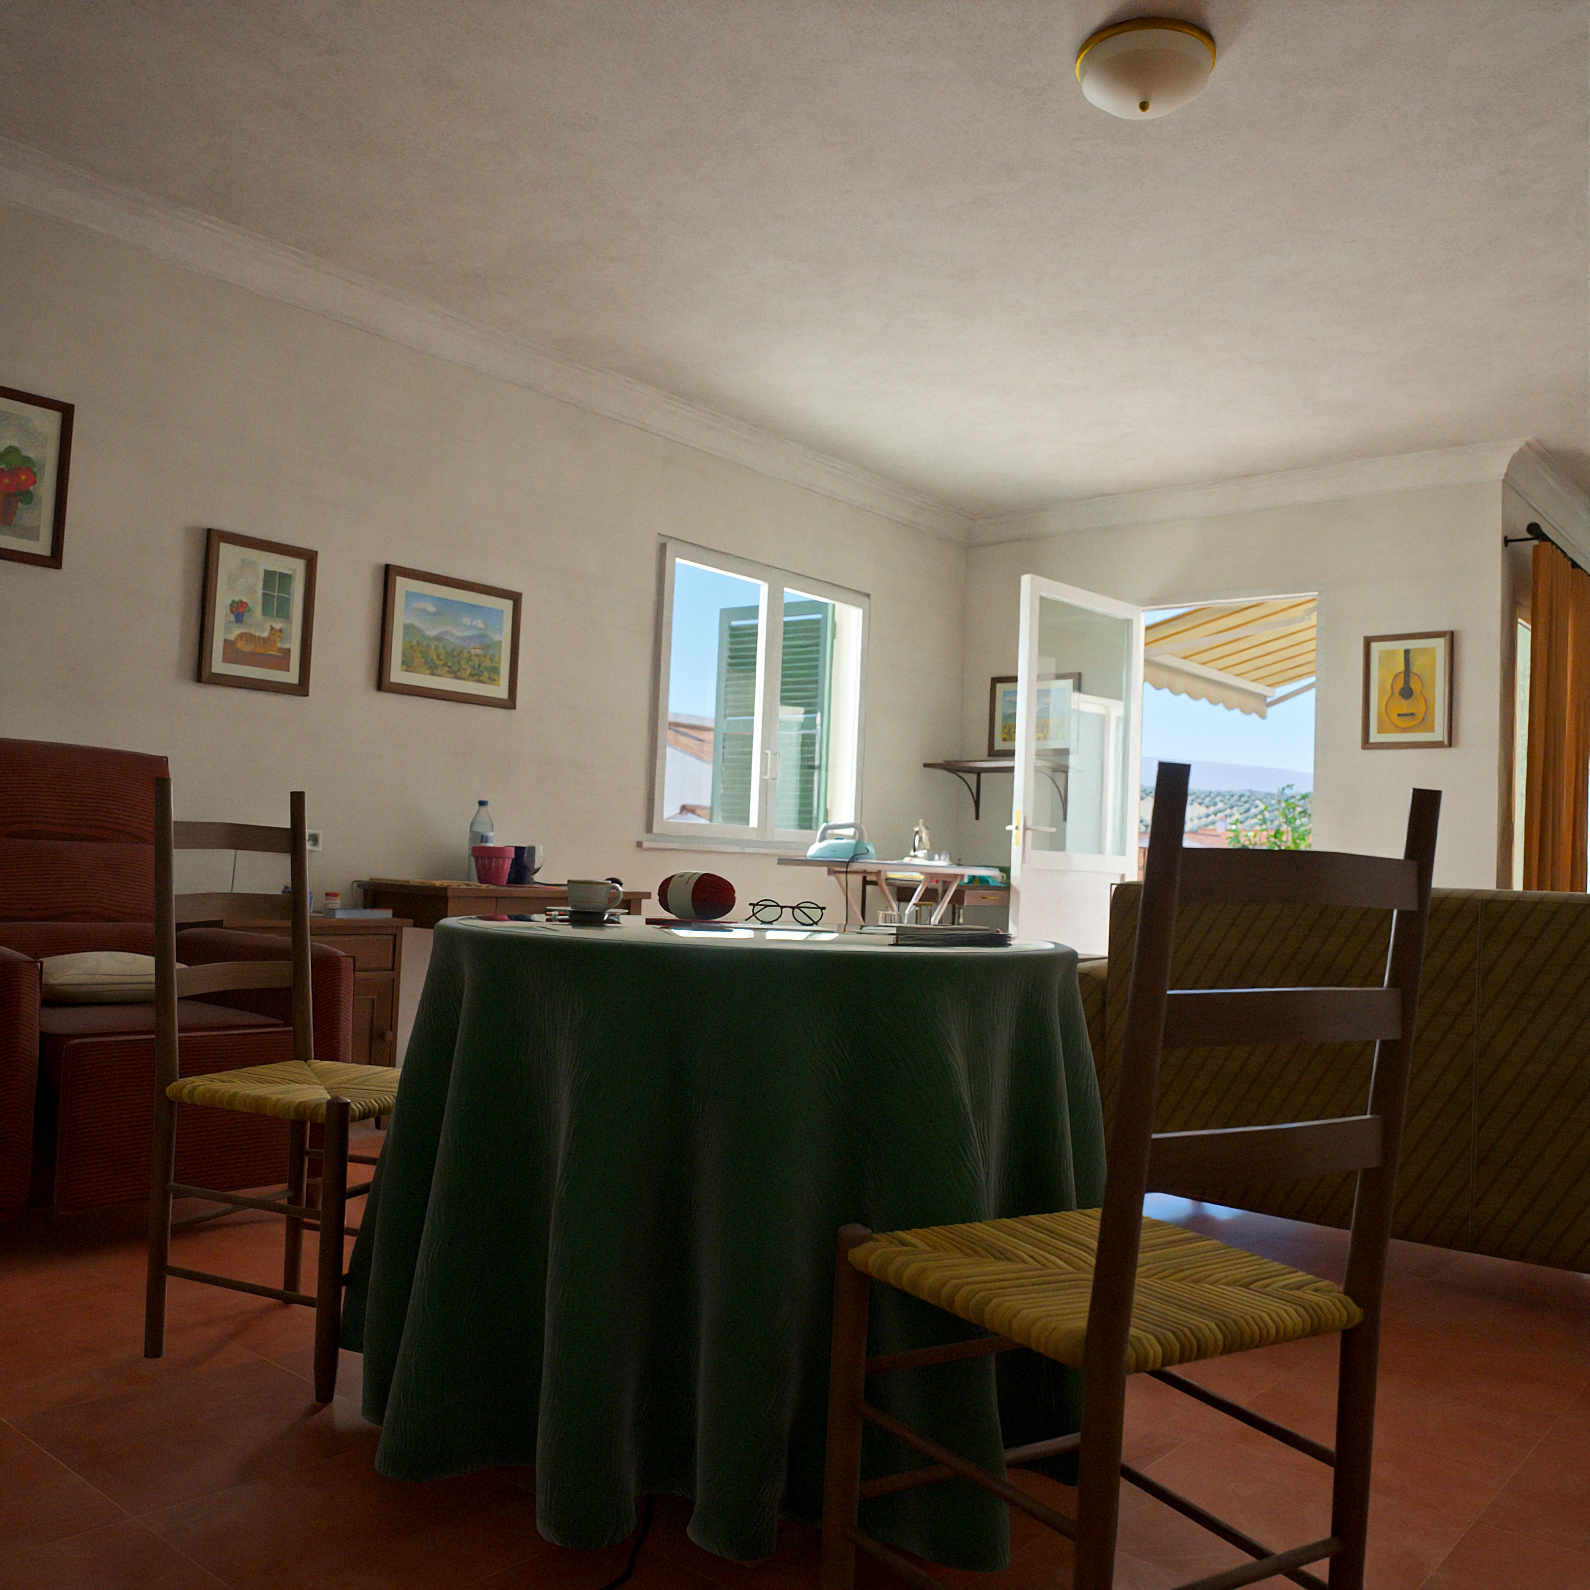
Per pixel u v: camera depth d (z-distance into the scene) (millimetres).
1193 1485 1917
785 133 3464
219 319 4216
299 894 2565
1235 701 8361
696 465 5790
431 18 3026
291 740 4410
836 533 6491
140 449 4036
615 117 3419
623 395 5399
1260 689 8532
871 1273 1418
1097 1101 1986
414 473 4752
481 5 2973
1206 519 6479
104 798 3389
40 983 2658
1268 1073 3098
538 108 3389
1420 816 1306
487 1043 1749
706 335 4836
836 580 6492
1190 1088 3216
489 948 1761
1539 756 5575
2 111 3462
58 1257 2718
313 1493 1776
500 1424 1738
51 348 3841
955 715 7237
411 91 3329
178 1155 2807
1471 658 5698
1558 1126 2719
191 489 4155
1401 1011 1312
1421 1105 2886
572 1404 1562
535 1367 1744
